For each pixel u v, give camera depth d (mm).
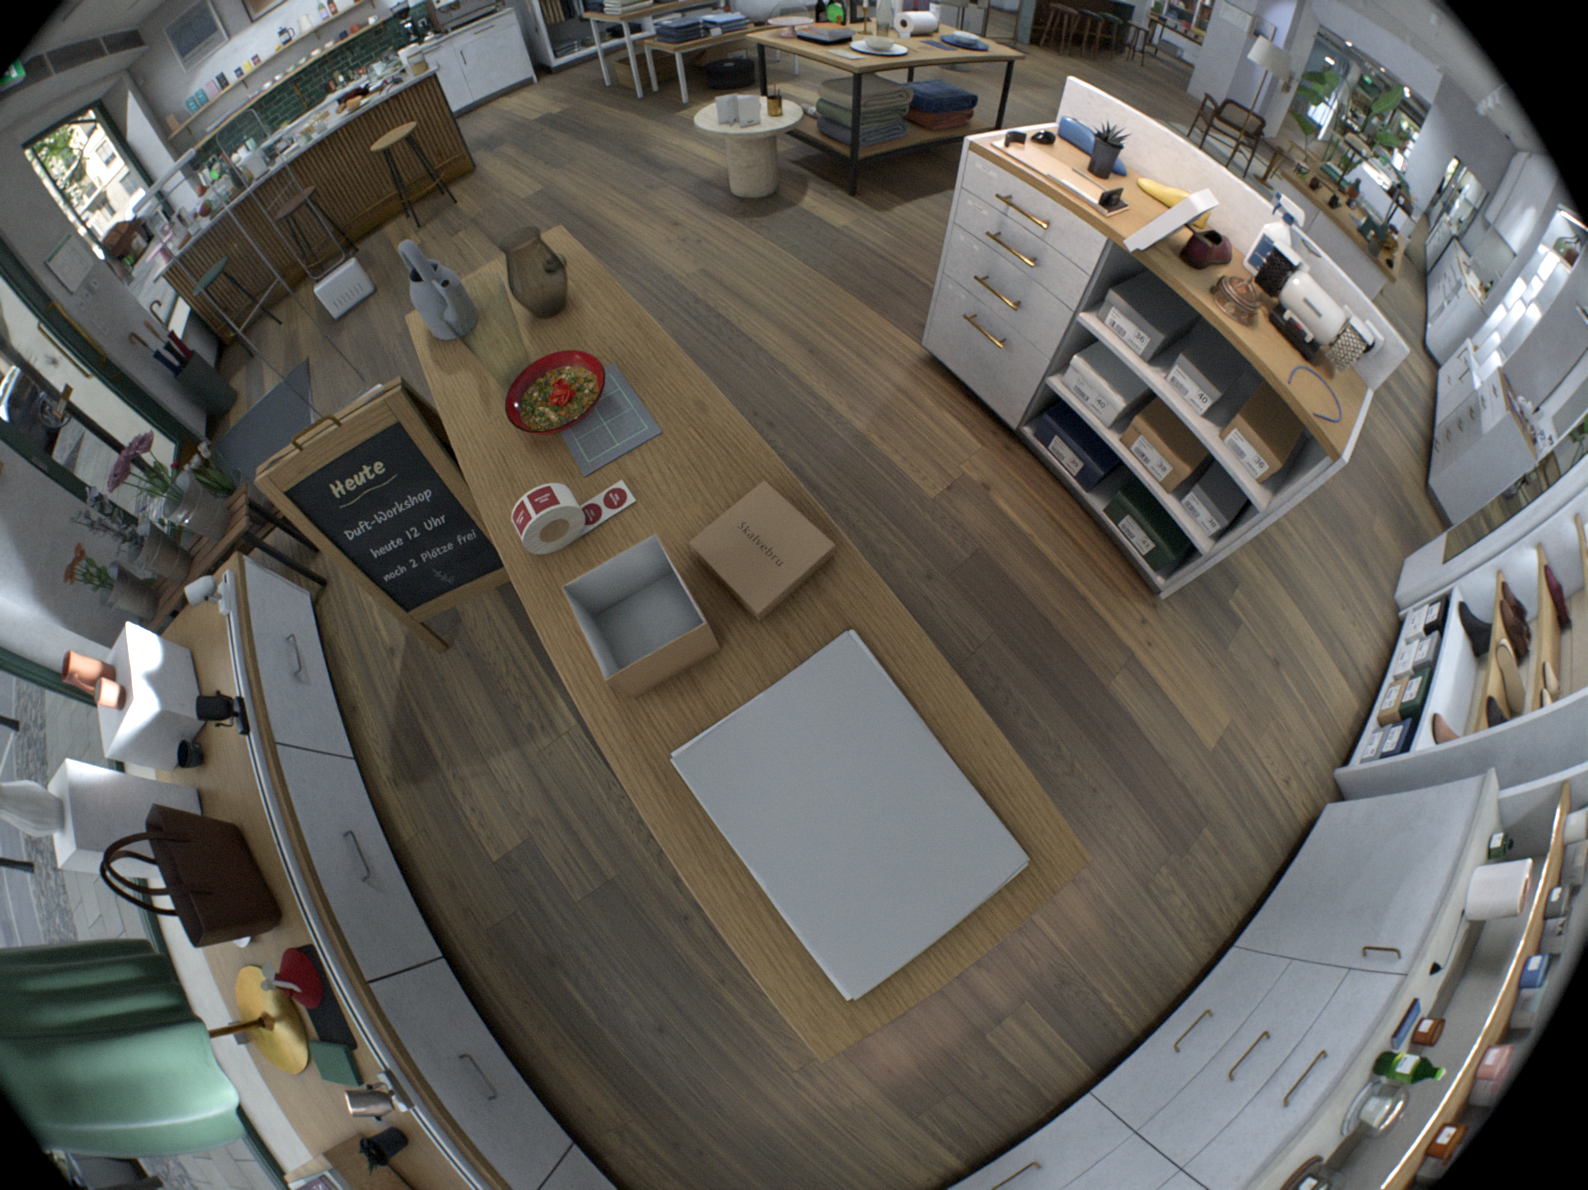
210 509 1247
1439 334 1780
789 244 2251
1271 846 1212
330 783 1285
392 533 1256
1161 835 1300
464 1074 940
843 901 562
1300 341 778
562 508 681
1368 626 1415
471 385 883
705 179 2532
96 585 987
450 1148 704
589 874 1404
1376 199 2232
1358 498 1625
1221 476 1203
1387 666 1334
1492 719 565
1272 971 818
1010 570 1637
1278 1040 592
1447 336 1694
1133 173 1060
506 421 842
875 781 609
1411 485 1622
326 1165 524
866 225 2286
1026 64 3449
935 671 656
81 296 1041
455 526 1330
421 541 1317
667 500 764
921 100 2185
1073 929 1238
